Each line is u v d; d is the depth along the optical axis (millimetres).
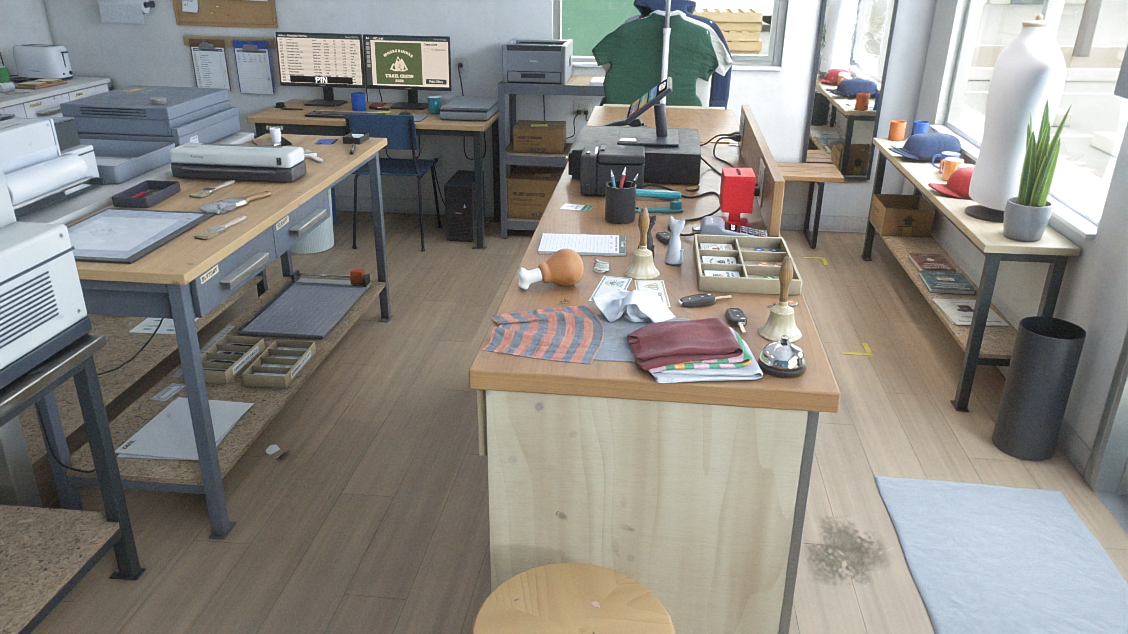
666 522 1622
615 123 3256
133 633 2310
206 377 3172
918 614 2395
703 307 1812
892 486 2948
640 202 2547
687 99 4241
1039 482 2988
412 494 2882
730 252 2060
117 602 2416
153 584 2481
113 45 5657
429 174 5742
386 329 4106
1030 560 2608
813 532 2717
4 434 2468
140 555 2597
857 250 5226
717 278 1882
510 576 1716
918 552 2632
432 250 5166
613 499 1616
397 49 5256
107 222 2681
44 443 2613
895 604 2429
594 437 1568
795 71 5218
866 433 3269
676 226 2020
